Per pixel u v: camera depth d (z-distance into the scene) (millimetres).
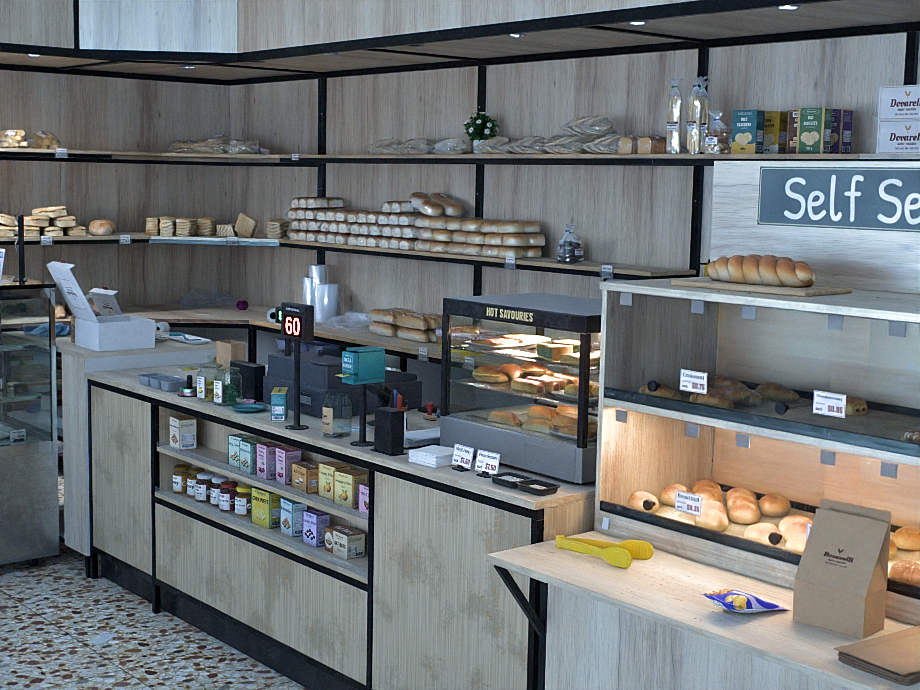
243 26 7105
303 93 8107
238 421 4655
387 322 7083
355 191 7758
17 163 7899
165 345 5921
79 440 5688
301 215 7675
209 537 4902
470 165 6958
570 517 3600
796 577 2887
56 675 4616
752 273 3328
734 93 5621
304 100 8103
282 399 4563
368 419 4654
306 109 8093
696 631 2846
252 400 4887
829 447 3019
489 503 3665
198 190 8692
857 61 5160
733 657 3023
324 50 6537
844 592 2807
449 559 3823
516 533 3593
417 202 6900
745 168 3688
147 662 4757
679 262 5913
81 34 7107
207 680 4599
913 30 4937
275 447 4662
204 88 8640
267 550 4592
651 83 5970
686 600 3024
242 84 8596
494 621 3687
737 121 5275
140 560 5352
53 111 8007
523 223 6440
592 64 6241
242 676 4643
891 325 2865
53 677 4598
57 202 8084
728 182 3736
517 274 6734
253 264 8680
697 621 2881
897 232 3341
